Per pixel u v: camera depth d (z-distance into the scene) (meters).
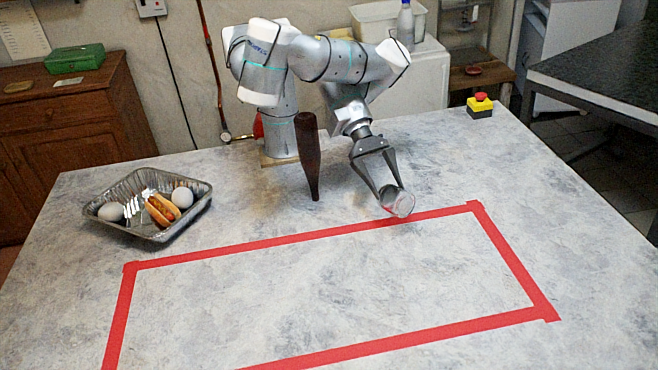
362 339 1.012
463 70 2.600
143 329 1.089
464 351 0.967
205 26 2.493
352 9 2.481
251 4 2.556
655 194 2.591
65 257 1.315
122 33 2.539
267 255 1.245
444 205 1.339
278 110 1.498
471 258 1.169
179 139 2.949
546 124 3.270
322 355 0.990
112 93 2.301
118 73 2.445
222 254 1.264
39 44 2.498
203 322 1.089
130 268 1.255
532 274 1.110
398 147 1.603
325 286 1.141
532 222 1.250
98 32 2.518
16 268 1.298
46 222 1.453
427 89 2.329
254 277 1.187
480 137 1.605
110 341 1.071
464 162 1.497
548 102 3.253
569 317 1.007
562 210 1.276
